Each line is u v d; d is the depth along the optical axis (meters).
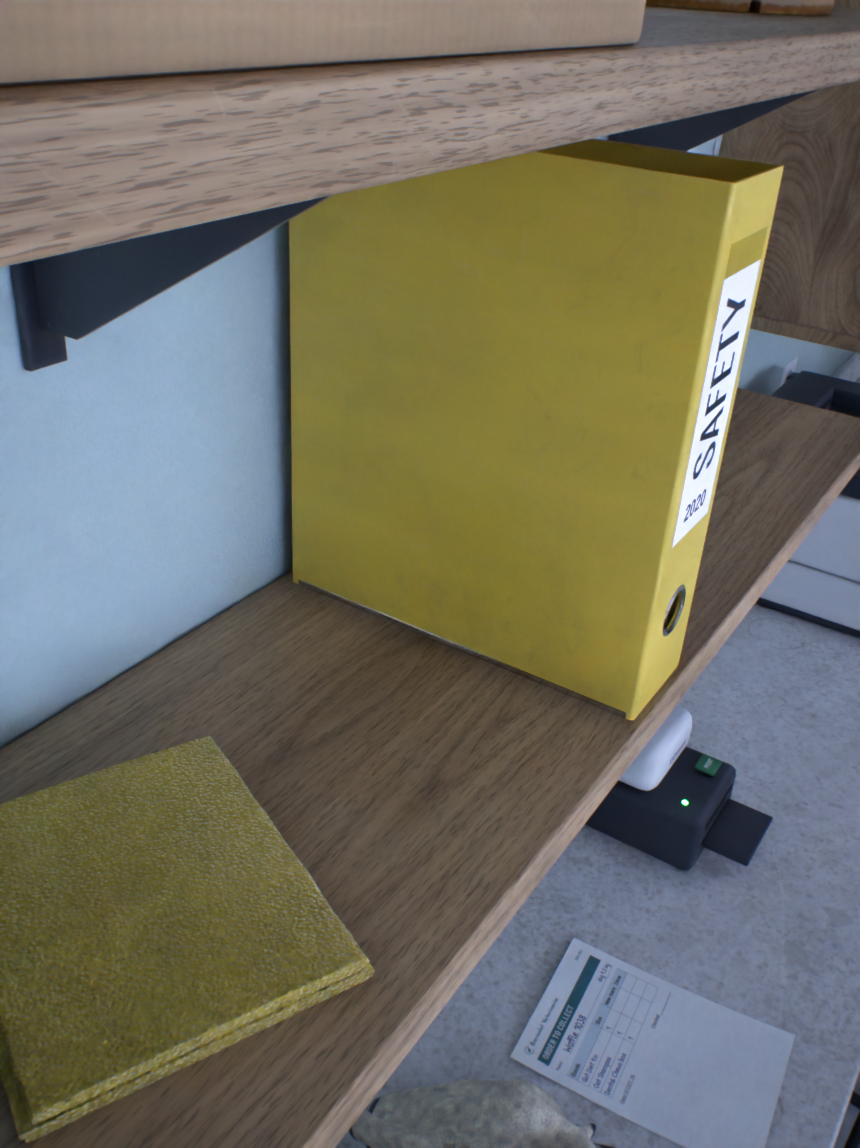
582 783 0.607
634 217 0.532
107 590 0.642
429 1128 0.810
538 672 0.685
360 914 0.516
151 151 0.196
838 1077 0.915
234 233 0.439
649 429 0.574
